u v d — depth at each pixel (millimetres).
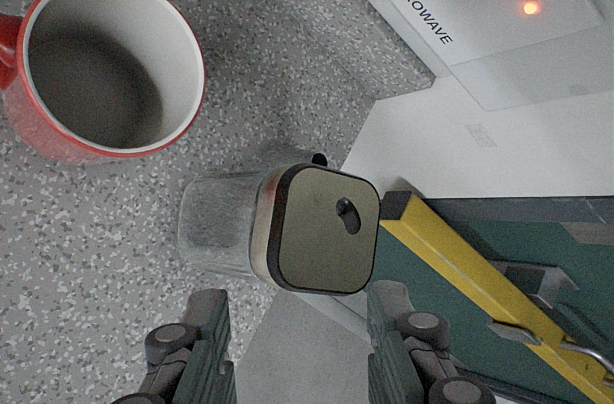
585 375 744
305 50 400
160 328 157
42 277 296
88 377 309
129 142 300
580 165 414
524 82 287
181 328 155
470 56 284
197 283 348
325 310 1527
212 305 171
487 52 275
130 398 124
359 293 1310
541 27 245
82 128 303
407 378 129
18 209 290
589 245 578
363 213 258
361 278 257
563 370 750
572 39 248
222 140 360
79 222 308
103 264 315
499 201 516
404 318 156
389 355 144
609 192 427
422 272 936
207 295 176
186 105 256
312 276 240
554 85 279
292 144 392
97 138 308
